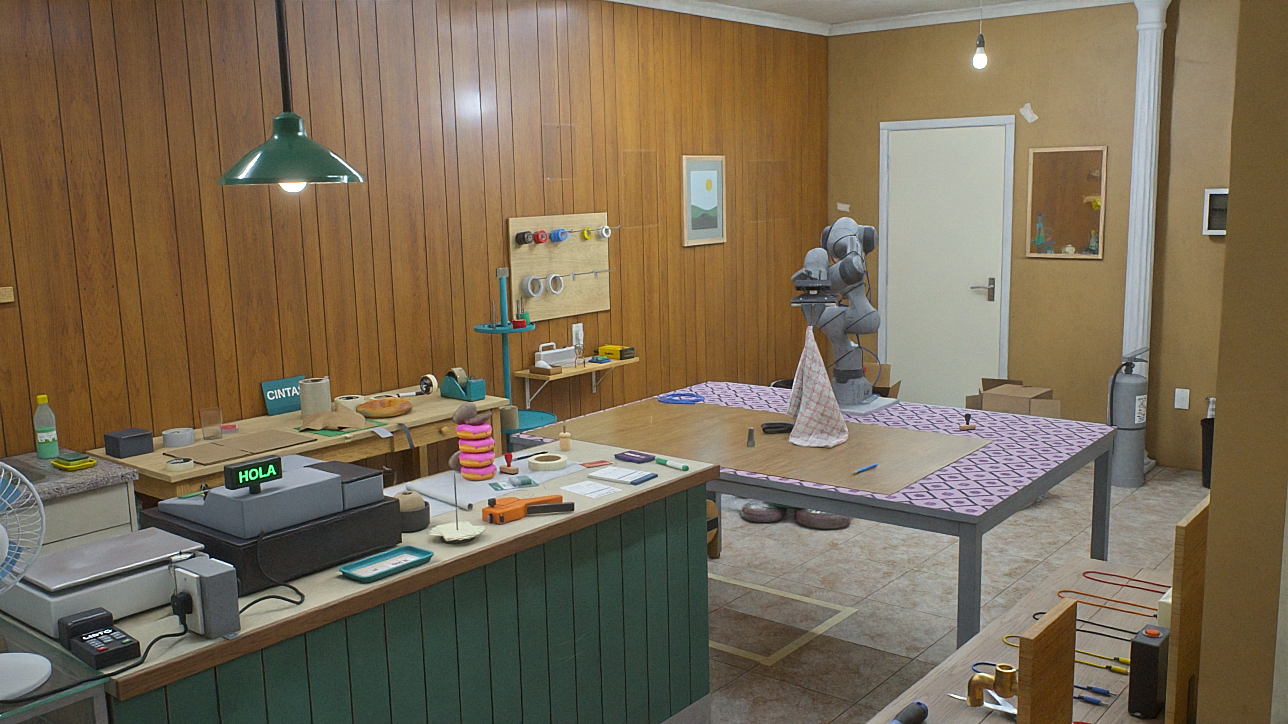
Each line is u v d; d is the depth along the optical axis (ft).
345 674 7.743
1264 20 3.016
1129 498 19.760
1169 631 6.229
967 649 7.068
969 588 10.250
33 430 12.599
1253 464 3.189
